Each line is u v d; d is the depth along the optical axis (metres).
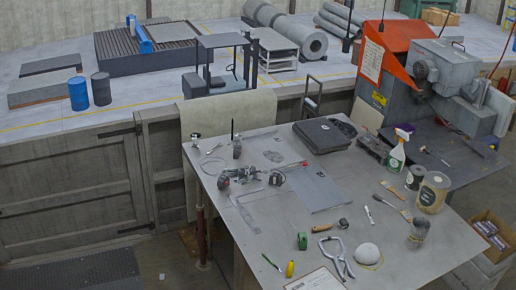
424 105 3.062
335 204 2.158
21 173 2.487
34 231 2.756
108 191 2.837
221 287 2.847
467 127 2.458
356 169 2.432
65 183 2.682
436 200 2.039
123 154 2.775
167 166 3.079
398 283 1.711
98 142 2.609
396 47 2.783
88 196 2.783
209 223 2.834
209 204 2.802
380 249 1.890
